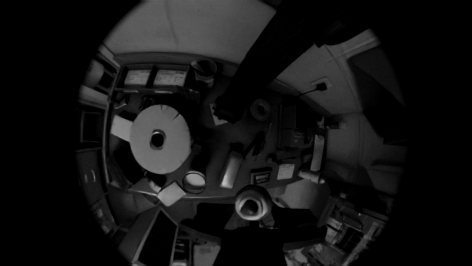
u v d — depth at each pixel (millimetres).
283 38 62
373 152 307
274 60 89
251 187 160
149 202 851
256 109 371
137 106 226
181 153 233
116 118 172
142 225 523
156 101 258
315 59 203
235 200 153
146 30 100
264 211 130
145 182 240
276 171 462
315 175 417
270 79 116
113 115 180
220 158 356
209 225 80
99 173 462
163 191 264
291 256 774
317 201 657
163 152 215
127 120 194
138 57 161
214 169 348
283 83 382
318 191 680
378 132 261
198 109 321
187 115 307
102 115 543
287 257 781
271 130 441
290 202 964
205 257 783
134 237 346
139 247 268
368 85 178
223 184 307
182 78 284
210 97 335
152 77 231
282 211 102
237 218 1379
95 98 301
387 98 132
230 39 193
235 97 168
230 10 105
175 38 160
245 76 122
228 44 212
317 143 621
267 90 431
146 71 221
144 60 185
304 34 51
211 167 343
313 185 749
